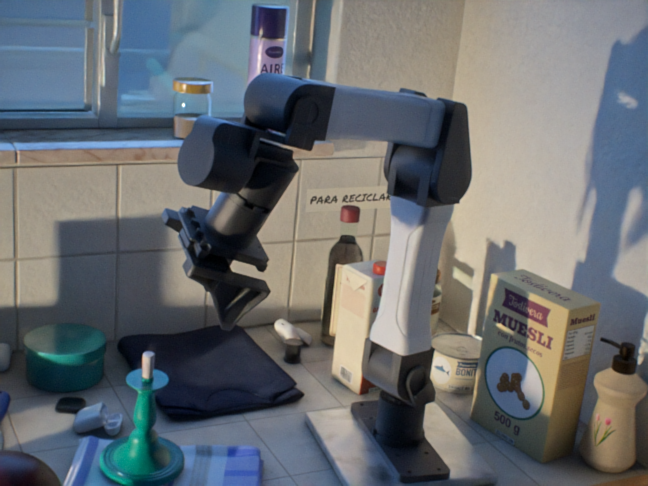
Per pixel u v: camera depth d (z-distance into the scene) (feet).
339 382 5.113
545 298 4.386
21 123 5.131
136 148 4.999
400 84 5.602
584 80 4.775
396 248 4.124
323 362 5.319
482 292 5.637
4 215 4.890
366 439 4.492
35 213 4.950
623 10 4.518
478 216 5.622
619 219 4.626
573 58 4.834
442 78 5.703
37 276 5.060
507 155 5.347
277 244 5.578
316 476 4.261
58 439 4.371
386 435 4.393
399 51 5.531
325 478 4.252
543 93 5.049
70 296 5.168
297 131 3.379
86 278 5.173
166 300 5.405
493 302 4.637
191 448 4.255
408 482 4.176
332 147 5.458
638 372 4.584
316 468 4.320
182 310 5.465
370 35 5.425
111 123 5.325
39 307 5.118
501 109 5.368
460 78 5.691
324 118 3.475
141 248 5.245
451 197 3.994
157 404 4.737
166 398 4.677
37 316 5.130
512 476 4.397
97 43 5.198
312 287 5.768
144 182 5.133
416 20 5.512
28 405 4.630
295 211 5.557
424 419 4.715
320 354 5.410
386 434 4.392
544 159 5.076
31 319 5.122
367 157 5.657
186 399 4.703
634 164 4.518
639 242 4.522
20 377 4.881
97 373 4.855
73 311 5.202
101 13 5.118
